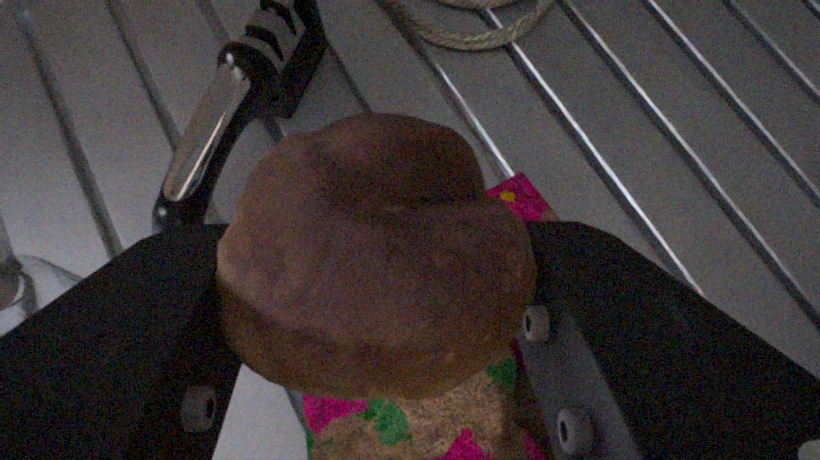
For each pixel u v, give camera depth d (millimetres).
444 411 239
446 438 231
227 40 398
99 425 57
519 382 260
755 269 342
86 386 62
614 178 361
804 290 339
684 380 65
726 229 351
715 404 62
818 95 393
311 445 246
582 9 409
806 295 338
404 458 231
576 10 409
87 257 325
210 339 82
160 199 289
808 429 59
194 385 74
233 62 302
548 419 87
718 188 362
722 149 372
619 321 74
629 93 398
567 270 85
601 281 83
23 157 345
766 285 339
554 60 391
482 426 229
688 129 376
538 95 381
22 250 324
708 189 371
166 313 74
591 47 397
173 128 371
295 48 347
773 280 340
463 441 228
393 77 379
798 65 400
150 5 391
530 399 257
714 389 64
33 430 56
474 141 366
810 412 61
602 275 84
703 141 373
